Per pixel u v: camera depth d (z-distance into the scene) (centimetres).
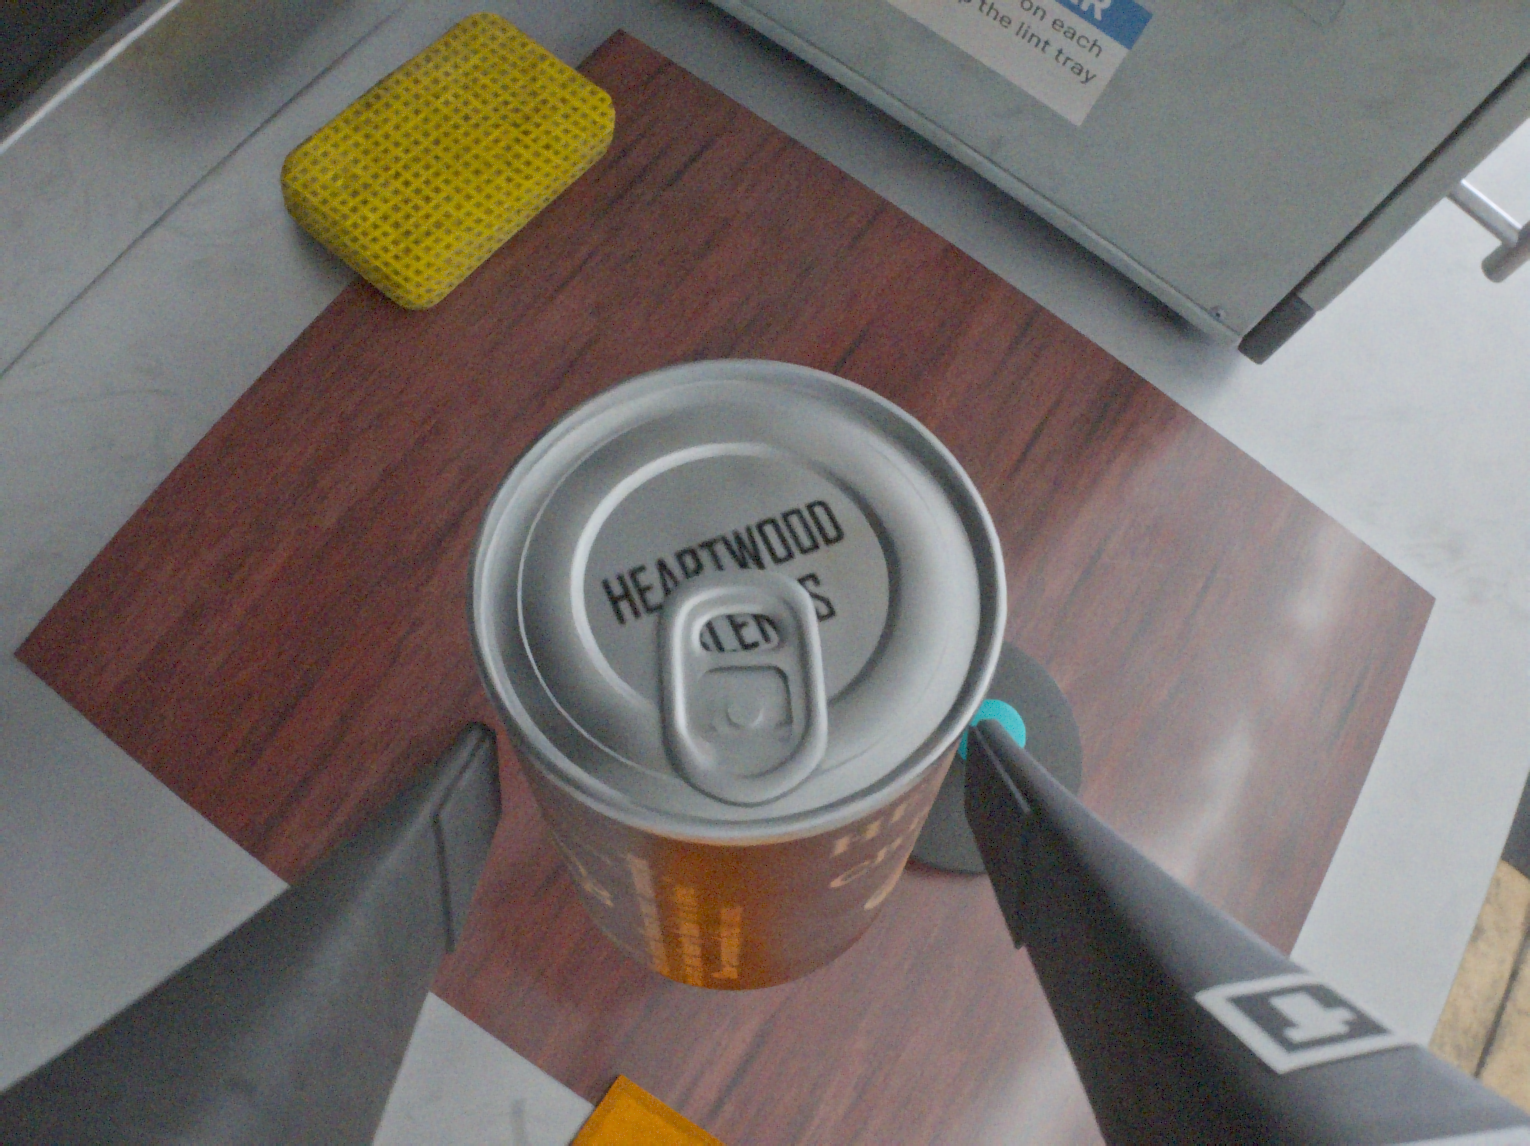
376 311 49.0
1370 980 48.5
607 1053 41.5
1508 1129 7.4
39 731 40.8
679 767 16.6
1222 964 10.1
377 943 11.4
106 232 45.6
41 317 45.0
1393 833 51.0
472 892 15.4
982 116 53.6
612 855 18.6
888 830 18.6
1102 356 55.9
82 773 40.7
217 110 47.3
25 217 40.6
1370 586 54.9
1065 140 52.1
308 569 44.9
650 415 19.5
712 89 56.4
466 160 47.9
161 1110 7.7
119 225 46.1
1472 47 38.2
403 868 12.7
